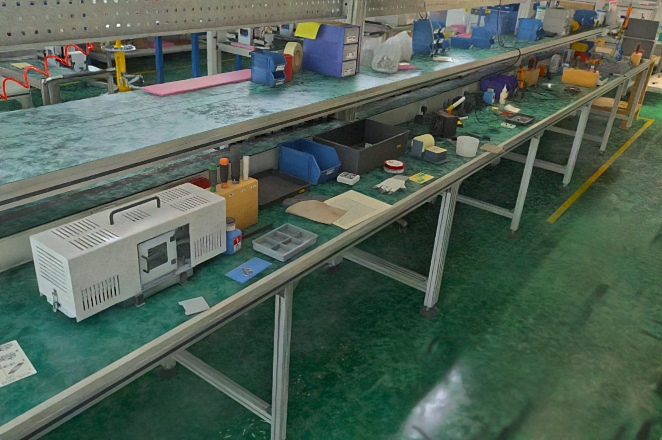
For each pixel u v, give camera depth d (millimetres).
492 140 3115
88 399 1276
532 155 3607
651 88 7703
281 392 1974
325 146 2455
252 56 2426
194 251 1656
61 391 1238
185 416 2247
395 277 3023
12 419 1160
